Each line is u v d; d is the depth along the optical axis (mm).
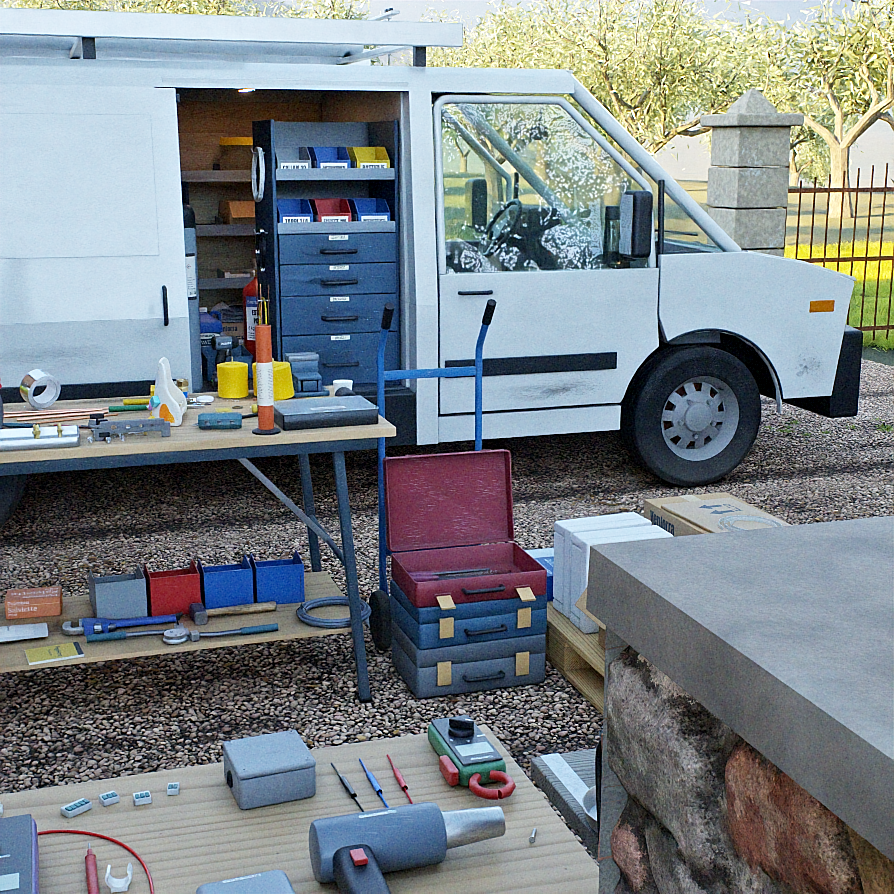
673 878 1049
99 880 1465
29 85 4975
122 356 5207
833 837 833
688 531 4169
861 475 6567
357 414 3686
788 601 967
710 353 6179
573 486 6346
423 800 1641
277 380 4012
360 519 5787
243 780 1606
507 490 4234
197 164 7015
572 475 6576
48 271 5071
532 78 5707
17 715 3800
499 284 5749
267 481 3952
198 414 3845
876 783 740
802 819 854
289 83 5378
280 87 5368
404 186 5691
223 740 3651
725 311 6130
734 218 9577
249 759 1642
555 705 3862
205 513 5871
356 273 5745
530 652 3977
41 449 3401
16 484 5311
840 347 6369
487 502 4227
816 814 842
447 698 3900
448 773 1664
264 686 4008
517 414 5925
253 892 1343
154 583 3906
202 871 1482
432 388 5755
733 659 887
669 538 1121
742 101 9606
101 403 4007
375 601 4245
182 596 3943
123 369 5220
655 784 1054
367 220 5736
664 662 985
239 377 4082
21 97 4971
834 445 7199
